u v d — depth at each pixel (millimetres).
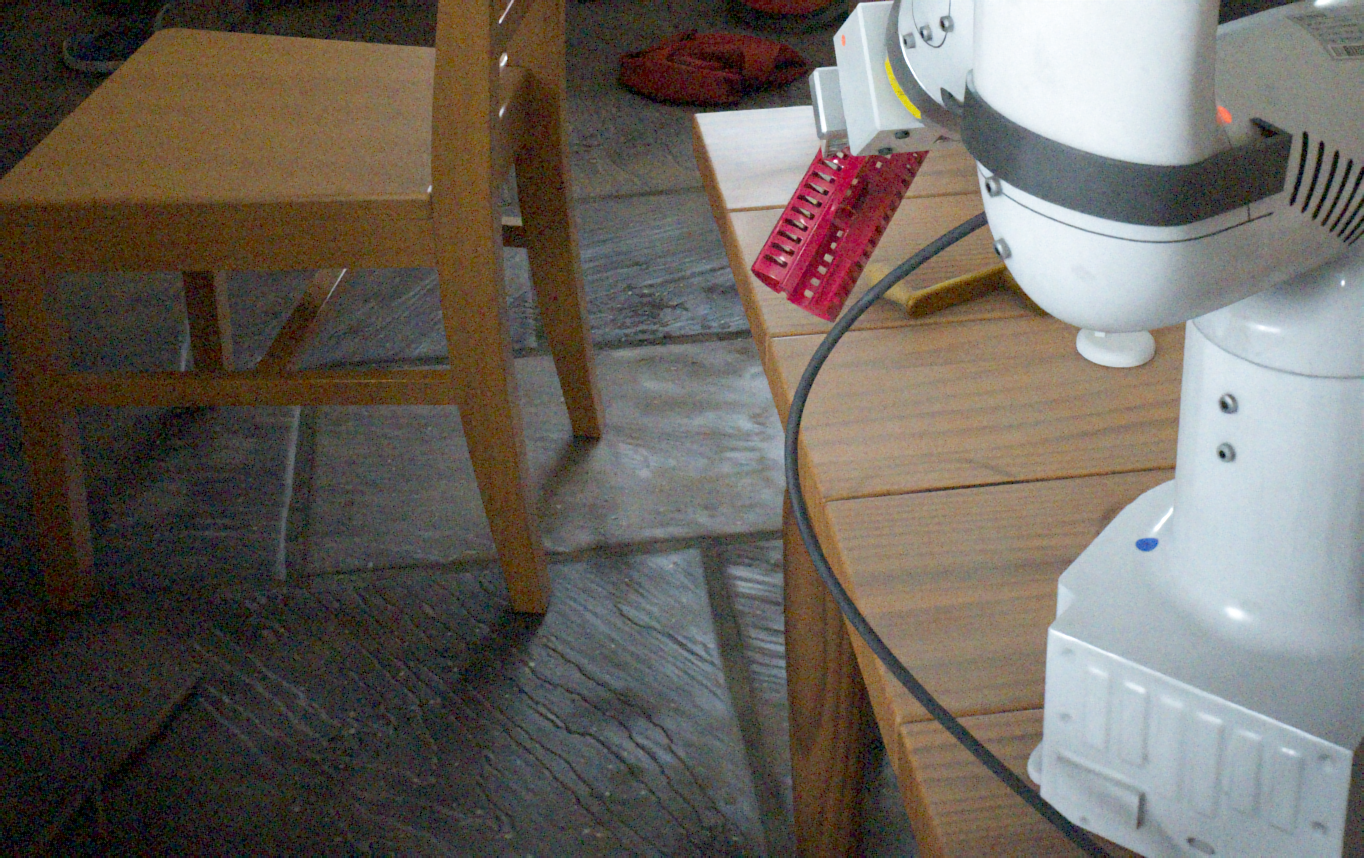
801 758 1357
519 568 1995
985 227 1126
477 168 1850
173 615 2022
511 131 2093
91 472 2268
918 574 831
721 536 2136
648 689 1906
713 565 2091
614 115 3186
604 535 2138
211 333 2377
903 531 859
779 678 1917
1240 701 643
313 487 2232
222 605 2036
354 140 1984
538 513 2176
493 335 1908
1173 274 563
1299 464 649
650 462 2266
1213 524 675
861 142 833
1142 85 535
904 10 779
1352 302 632
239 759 1828
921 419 942
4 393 2432
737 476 2238
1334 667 658
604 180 2962
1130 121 540
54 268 1894
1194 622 680
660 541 2130
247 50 2217
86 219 1875
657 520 2163
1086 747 684
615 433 2322
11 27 3600
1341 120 596
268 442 2318
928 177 1189
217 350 2385
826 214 935
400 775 1804
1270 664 659
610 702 1890
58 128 2024
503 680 1923
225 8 3554
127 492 2230
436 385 1939
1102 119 543
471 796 1778
